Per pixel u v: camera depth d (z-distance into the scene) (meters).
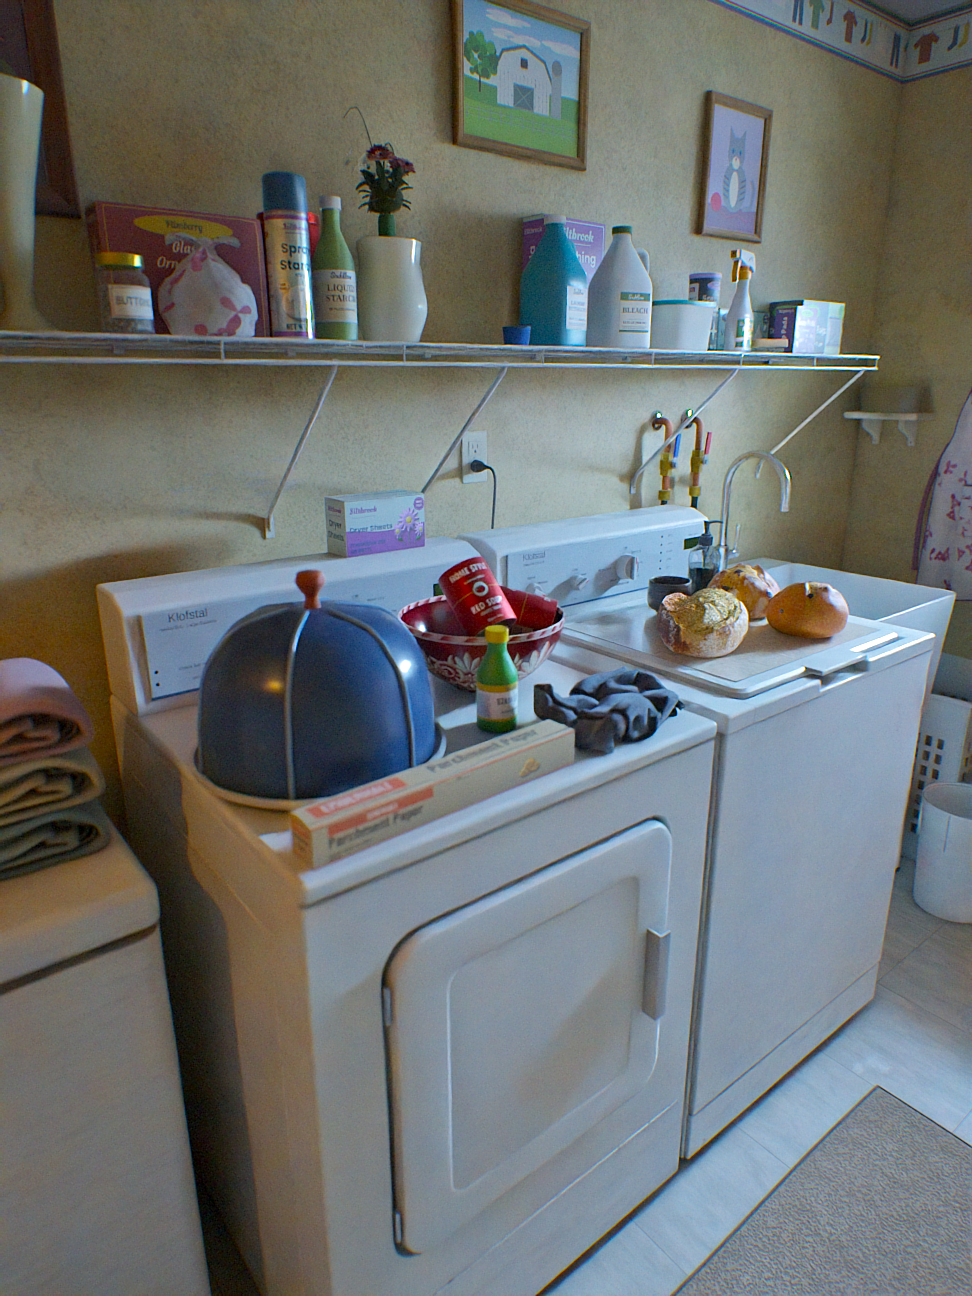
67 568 1.392
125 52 1.274
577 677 1.424
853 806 1.609
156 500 1.456
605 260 1.722
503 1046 1.086
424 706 1.062
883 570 2.880
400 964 0.938
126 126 1.297
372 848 0.904
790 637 1.596
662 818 1.220
